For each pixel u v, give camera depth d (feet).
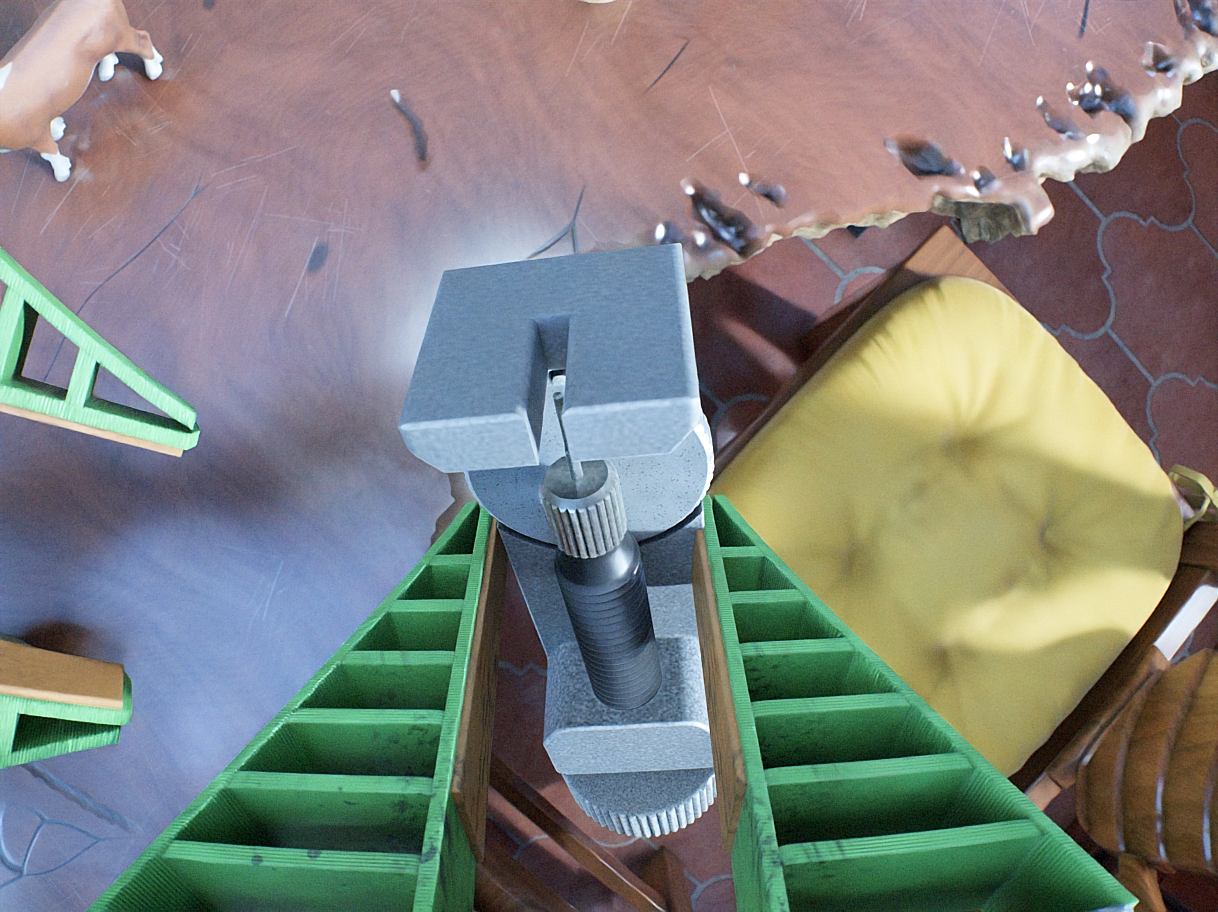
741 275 3.845
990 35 1.300
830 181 1.283
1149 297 3.922
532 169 1.267
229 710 1.231
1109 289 3.924
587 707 0.416
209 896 0.250
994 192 1.297
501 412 0.247
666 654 0.433
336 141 1.257
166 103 1.248
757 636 0.343
